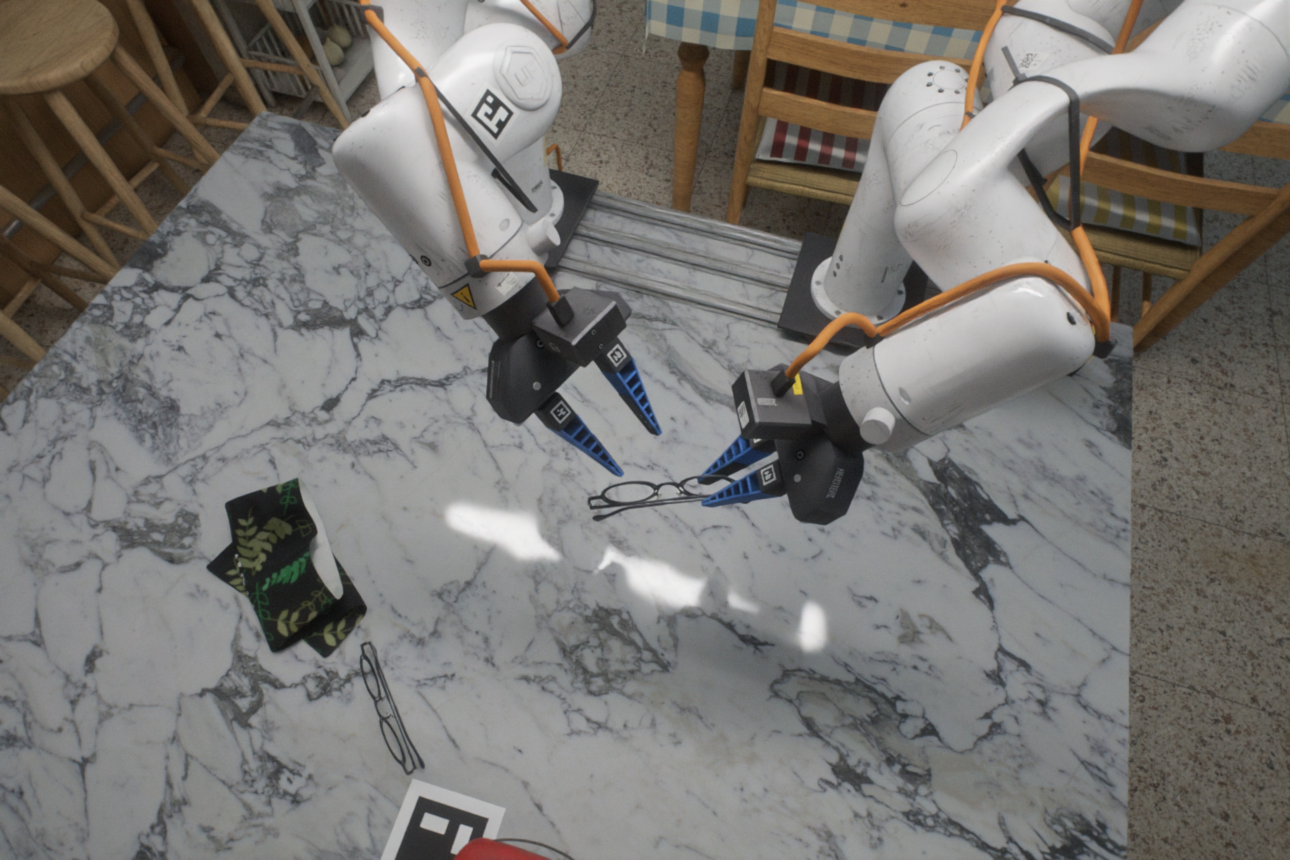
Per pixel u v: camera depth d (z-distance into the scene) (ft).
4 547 2.628
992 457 2.836
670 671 2.439
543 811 2.236
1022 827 2.226
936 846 2.199
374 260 3.292
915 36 4.118
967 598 2.567
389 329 3.108
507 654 2.461
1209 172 6.955
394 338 3.086
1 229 5.560
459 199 1.370
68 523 2.674
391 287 3.218
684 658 2.460
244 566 2.572
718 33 4.441
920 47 4.156
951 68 2.227
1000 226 1.385
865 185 2.544
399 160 1.334
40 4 4.560
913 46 4.163
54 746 2.313
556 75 1.485
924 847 2.198
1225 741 4.524
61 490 2.737
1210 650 4.791
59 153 6.091
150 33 5.353
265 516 2.587
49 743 2.317
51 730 2.335
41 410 2.903
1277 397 5.740
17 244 5.968
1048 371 1.281
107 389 2.952
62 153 6.115
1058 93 1.324
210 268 3.262
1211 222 6.642
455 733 2.341
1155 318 4.766
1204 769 4.446
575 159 6.970
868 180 2.521
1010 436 2.882
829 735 2.347
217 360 3.025
